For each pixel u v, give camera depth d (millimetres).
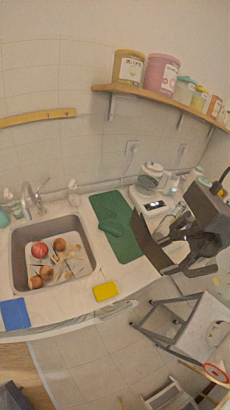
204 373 261
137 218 310
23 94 291
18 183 527
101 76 354
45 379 356
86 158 612
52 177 600
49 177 579
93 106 440
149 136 667
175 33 232
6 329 225
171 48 297
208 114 566
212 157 978
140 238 300
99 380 432
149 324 850
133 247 550
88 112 451
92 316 883
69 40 208
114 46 267
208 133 853
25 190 342
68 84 336
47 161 529
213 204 114
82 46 240
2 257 418
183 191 893
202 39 244
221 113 566
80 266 601
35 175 547
